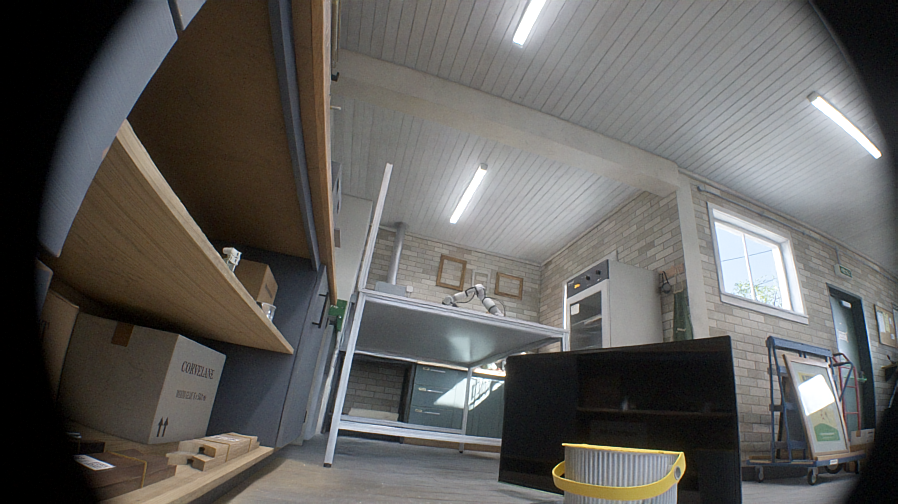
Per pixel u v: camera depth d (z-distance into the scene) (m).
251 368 1.313
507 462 1.620
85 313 0.850
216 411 1.232
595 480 0.735
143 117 0.779
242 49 0.608
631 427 1.279
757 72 2.435
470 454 3.639
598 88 2.818
